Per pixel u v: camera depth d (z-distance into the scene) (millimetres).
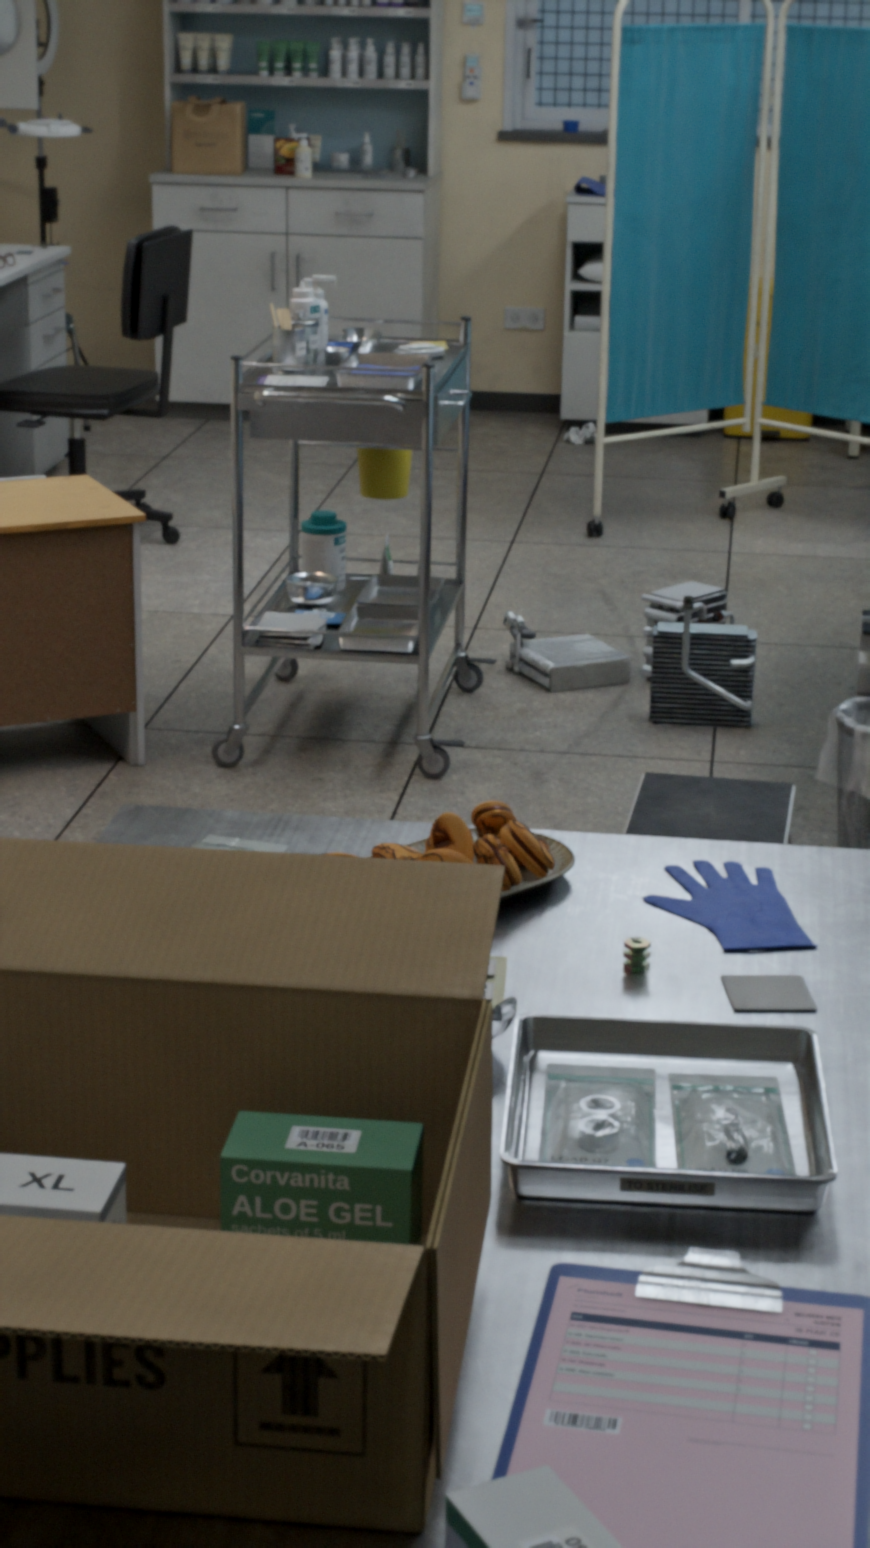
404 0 9055
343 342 5655
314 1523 1479
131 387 7311
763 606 6944
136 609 5436
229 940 1800
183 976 1761
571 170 9301
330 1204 1673
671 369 7681
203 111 8989
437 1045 1751
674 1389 1617
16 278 7732
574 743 5762
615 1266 1770
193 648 6450
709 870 2504
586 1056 2089
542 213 9365
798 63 7527
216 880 1867
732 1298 1713
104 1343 1455
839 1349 1665
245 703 5595
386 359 5527
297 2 9211
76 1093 1796
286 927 1814
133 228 9588
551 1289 1733
